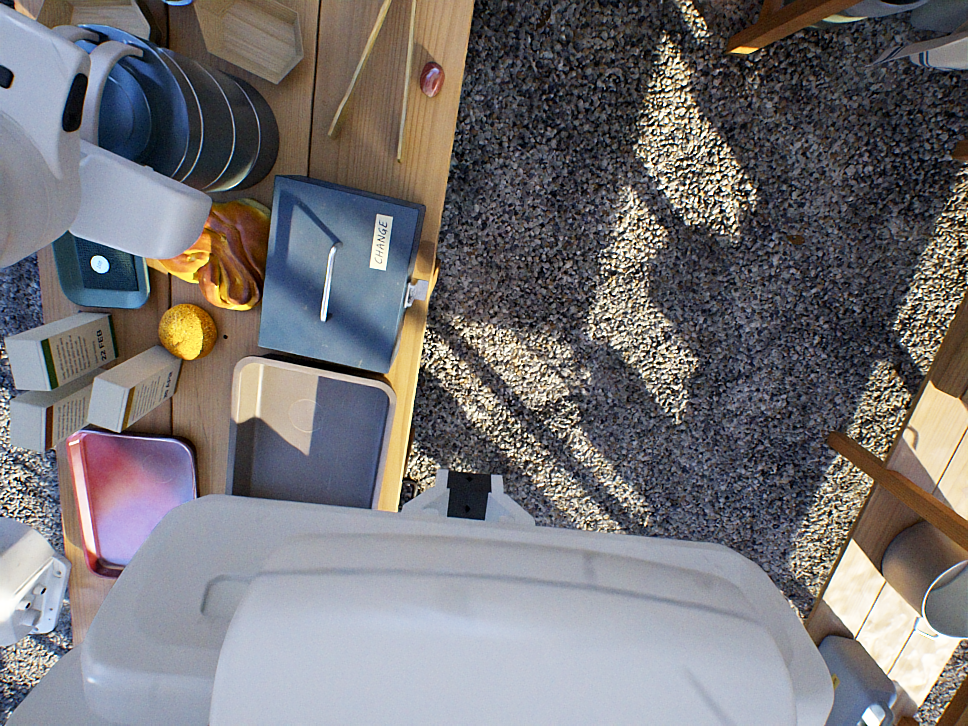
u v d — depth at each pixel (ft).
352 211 1.931
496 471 5.859
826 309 5.231
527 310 5.277
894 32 4.442
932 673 5.709
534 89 4.596
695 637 0.192
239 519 0.565
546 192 4.863
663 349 5.343
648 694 0.181
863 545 5.172
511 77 4.565
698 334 5.305
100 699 0.397
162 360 2.291
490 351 5.364
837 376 5.477
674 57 4.495
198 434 2.539
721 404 5.535
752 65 4.523
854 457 5.254
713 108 4.636
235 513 0.573
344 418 2.496
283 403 2.472
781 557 6.176
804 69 4.526
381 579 0.196
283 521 0.570
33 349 1.968
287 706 0.177
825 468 5.781
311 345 2.099
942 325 5.276
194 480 2.544
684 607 0.202
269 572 0.202
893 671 5.701
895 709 5.884
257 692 0.177
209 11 1.930
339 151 2.124
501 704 0.177
